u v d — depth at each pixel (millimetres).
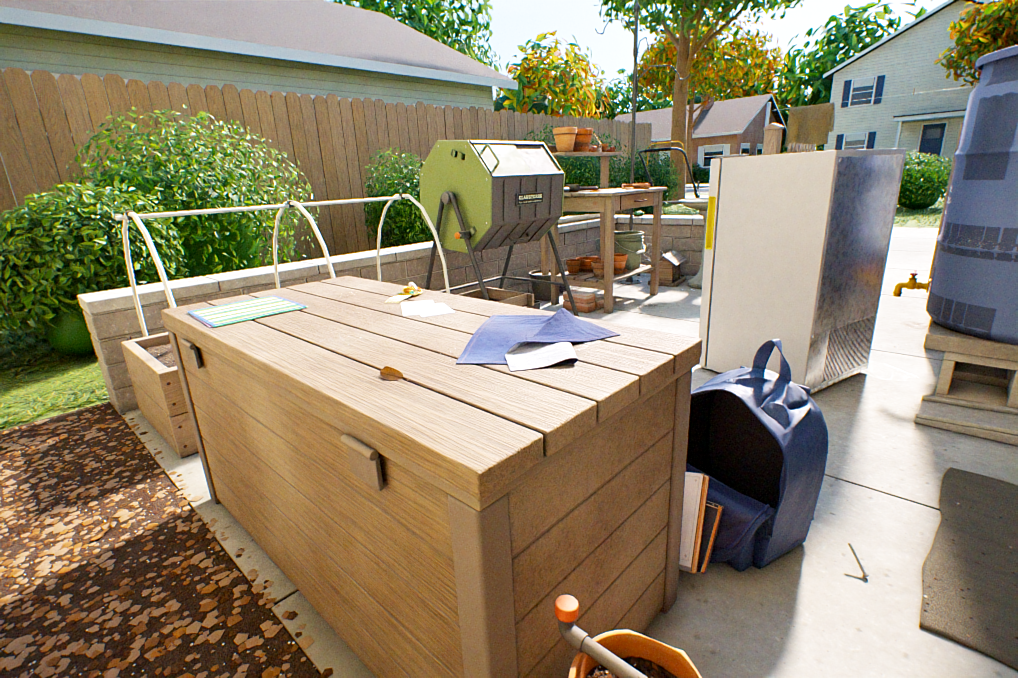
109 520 1331
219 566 1154
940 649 877
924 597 973
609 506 731
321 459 779
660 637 926
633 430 745
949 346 1691
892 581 1023
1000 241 1547
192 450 1656
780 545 1075
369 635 829
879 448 1498
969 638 888
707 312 2075
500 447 531
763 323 1874
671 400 826
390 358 822
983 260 1596
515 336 896
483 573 534
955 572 1029
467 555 541
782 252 1761
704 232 3589
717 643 909
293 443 849
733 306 1967
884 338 2421
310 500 867
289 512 960
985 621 919
